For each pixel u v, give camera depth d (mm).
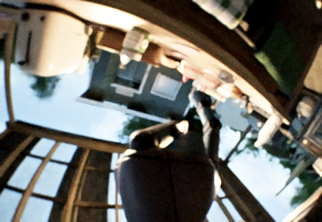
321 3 272
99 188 1418
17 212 391
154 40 326
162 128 95
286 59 264
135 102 4054
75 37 230
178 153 75
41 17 93
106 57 2862
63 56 219
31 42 113
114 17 176
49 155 1168
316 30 354
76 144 1587
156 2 181
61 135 1418
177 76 4081
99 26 311
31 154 1004
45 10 90
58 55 196
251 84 339
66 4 102
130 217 61
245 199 2636
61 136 1406
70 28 183
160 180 63
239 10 163
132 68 5770
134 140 72
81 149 1784
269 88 449
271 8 409
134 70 5878
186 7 206
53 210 780
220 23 252
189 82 4366
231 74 330
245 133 3038
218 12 165
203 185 70
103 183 1520
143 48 263
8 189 467
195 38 218
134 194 60
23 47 105
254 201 2587
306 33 435
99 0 111
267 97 397
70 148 1651
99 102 3172
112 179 1660
